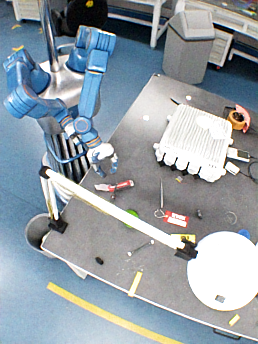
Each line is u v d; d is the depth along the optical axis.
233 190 1.165
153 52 3.074
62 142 1.487
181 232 1.060
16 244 1.839
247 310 0.895
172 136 1.184
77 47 1.158
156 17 2.685
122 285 0.946
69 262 0.985
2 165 2.179
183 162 1.158
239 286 0.575
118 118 2.478
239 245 0.631
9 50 3.096
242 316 0.883
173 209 1.111
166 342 1.534
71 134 1.088
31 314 1.590
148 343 1.531
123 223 1.034
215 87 2.786
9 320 1.550
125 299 1.684
